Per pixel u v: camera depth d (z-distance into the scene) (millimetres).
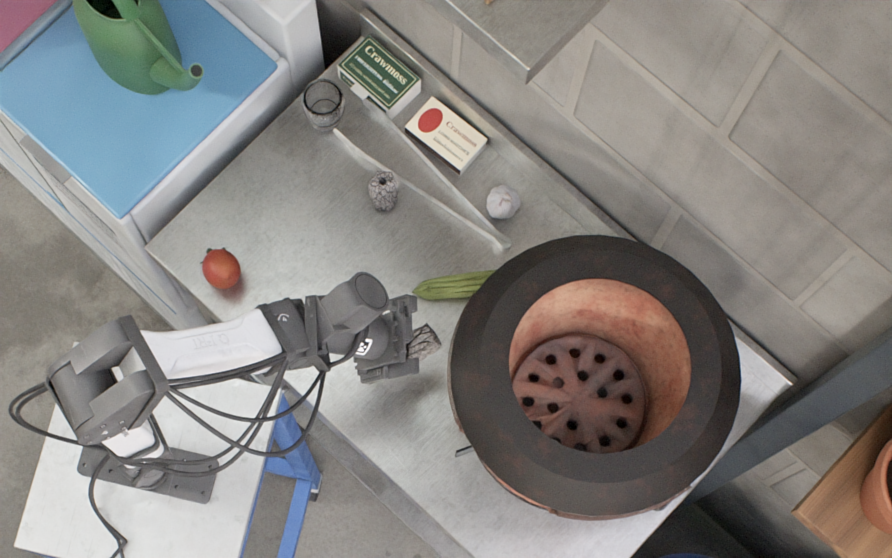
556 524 1605
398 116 1721
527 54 1062
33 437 2468
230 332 1267
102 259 2443
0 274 2537
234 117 1711
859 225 1211
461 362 1352
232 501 1594
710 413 1312
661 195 1482
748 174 1293
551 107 1521
